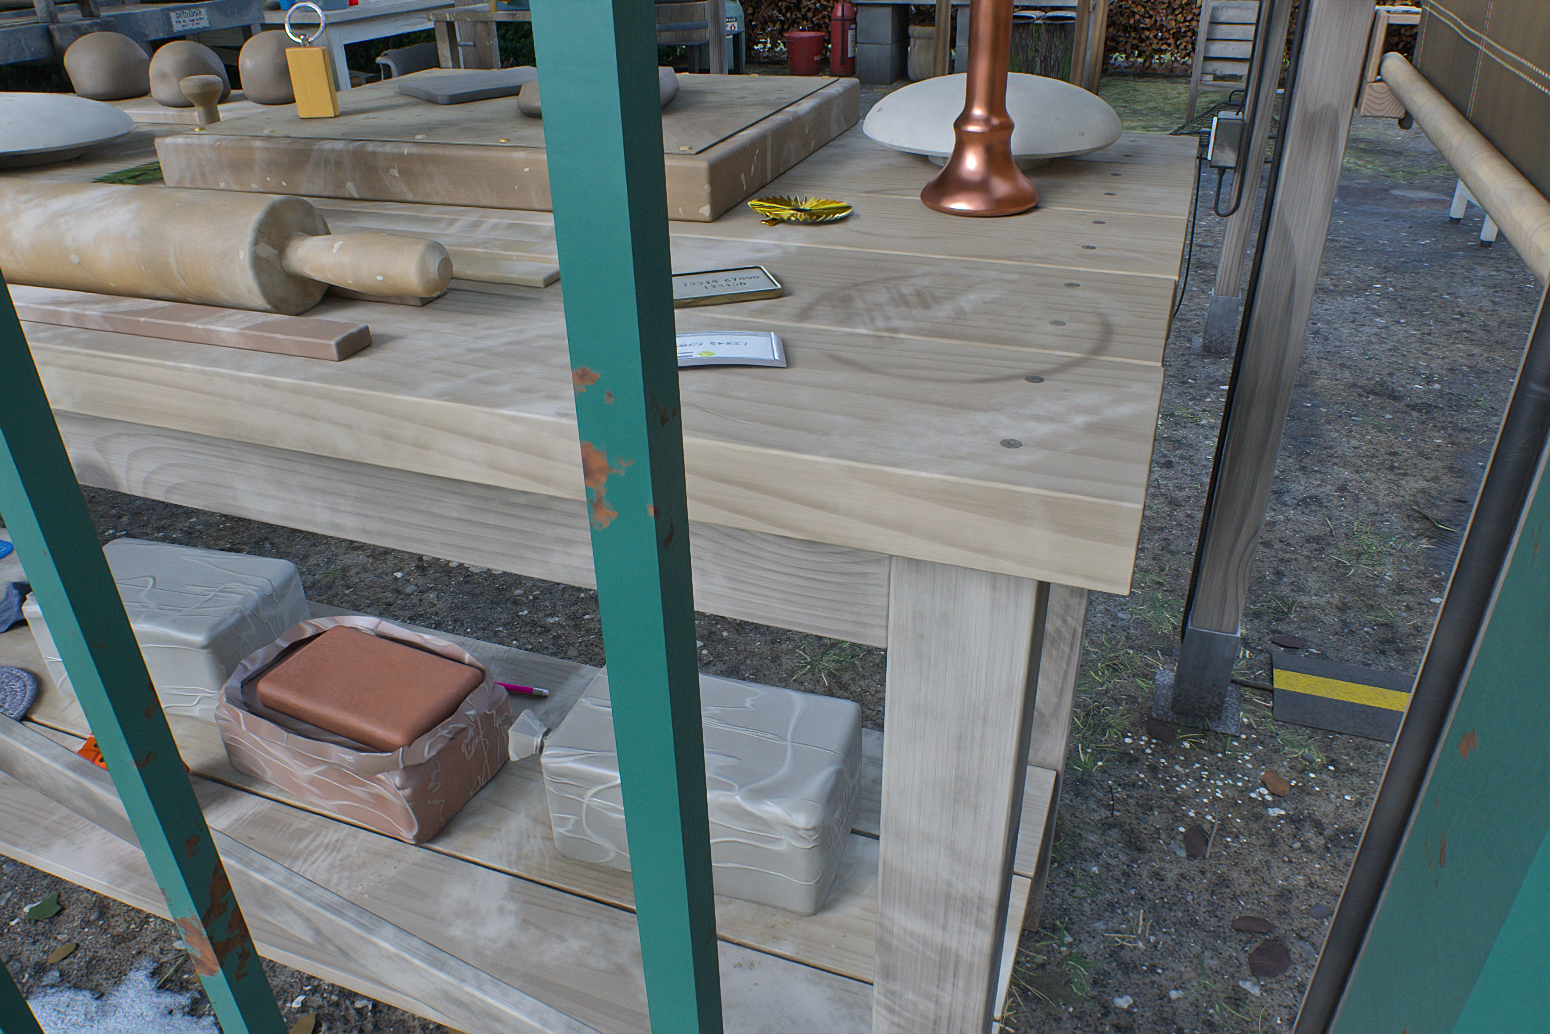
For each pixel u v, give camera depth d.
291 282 0.529
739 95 0.856
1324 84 1.139
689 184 0.663
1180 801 1.412
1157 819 1.386
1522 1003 0.162
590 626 1.785
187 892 0.342
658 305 0.189
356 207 0.734
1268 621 1.753
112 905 1.296
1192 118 5.485
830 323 0.512
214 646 1.135
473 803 1.092
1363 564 1.893
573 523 0.503
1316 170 1.180
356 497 0.547
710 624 1.783
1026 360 0.467
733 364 0.470
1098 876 1.308
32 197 0.556
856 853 1.025
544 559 0.520
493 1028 0.745
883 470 0.384
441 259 0.500
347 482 0.544
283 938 0.950
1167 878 1.302
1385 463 2.221
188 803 0.336
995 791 0.481
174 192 0.535
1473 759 0.183
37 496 0.274
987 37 0.640
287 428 0.482
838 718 0.989
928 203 0.686
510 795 1.101
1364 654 1.671
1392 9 5.823
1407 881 0.208
